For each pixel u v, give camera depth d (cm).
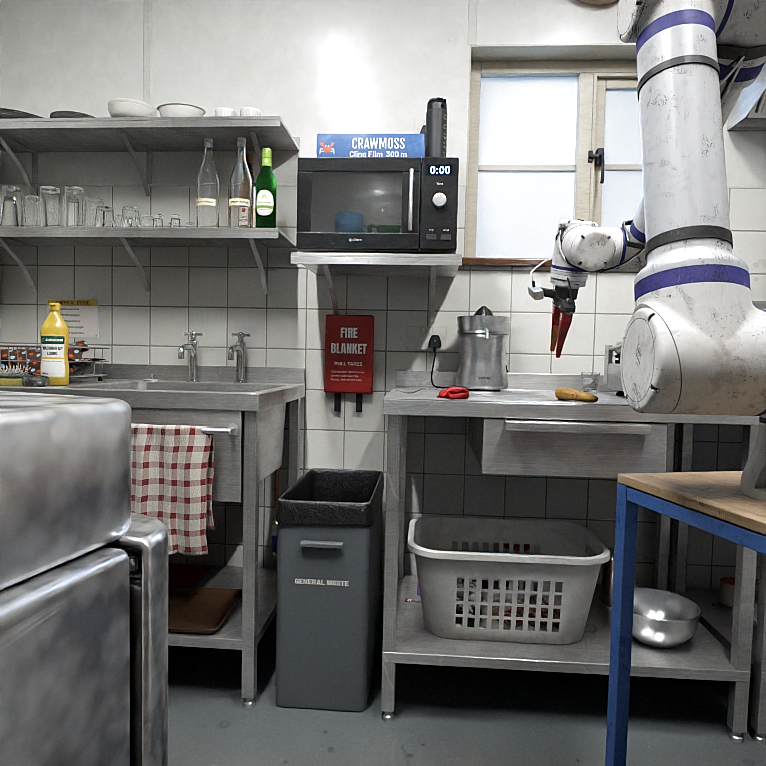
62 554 34.2
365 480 213.7
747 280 84.5
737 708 157.2
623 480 103.5
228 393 162.9
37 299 231.8
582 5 213.0
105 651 35.9
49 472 33.1
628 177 229.1
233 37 222.4
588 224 152.6
